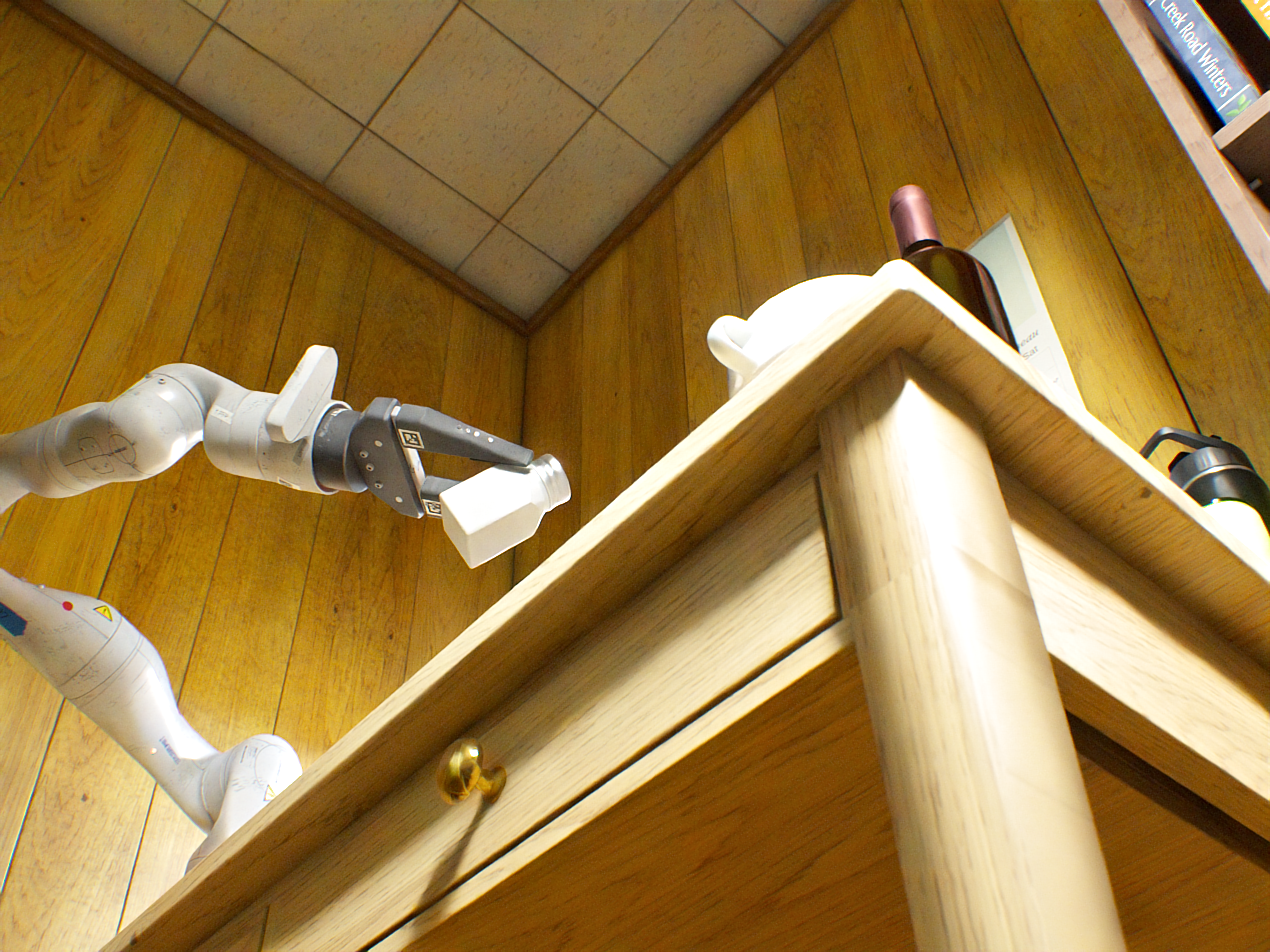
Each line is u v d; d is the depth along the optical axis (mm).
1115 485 624
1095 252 1419
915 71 1895
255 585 1812
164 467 1078
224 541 1818
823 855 641
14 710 1476
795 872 652
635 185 2428
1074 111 1559
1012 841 405
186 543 1771
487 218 2473
